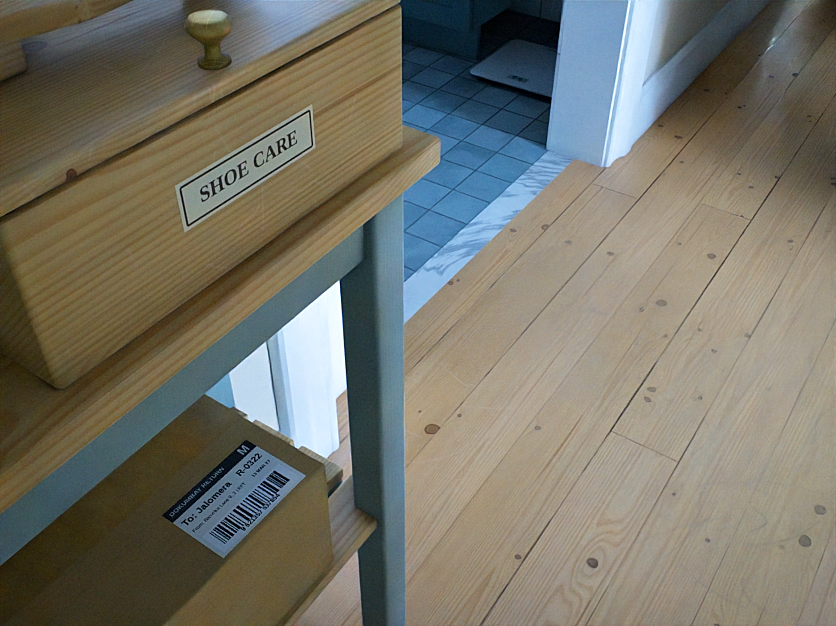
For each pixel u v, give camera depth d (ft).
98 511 2.369
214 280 1.671
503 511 4.341
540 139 7.131
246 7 1.718
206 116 1.485
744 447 4.654
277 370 3.863
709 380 5.035
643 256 5.932
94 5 1.459
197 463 2.496
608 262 5.881
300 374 3.965
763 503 4.378
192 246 1.582
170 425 2.605
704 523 4.287
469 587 4.020
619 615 3.913
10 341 1.459
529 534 4.239
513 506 4.364
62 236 1.330
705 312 5.490
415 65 8.177
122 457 1.702
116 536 2.309
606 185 6.606
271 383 3.936
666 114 7.453
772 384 5.010
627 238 6.089
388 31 1.829
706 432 4.734
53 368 1.422
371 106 1.884
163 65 1.521
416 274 5.783
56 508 1.599
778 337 5.313
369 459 2.745
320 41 1.659
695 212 6.332
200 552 2.272
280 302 1.962
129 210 1.423
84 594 2.179
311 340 4.009
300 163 1.753
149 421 1.730
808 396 4.938
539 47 8.294
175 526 2.333
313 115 1.728
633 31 6.105
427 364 5.135
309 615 3.913
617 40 6.146
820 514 4.327
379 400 2.534
